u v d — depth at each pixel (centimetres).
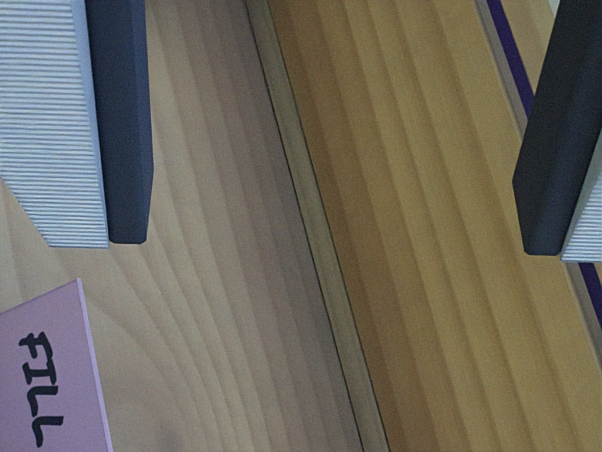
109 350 37.5
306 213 45.1
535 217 6.8
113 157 6.4
